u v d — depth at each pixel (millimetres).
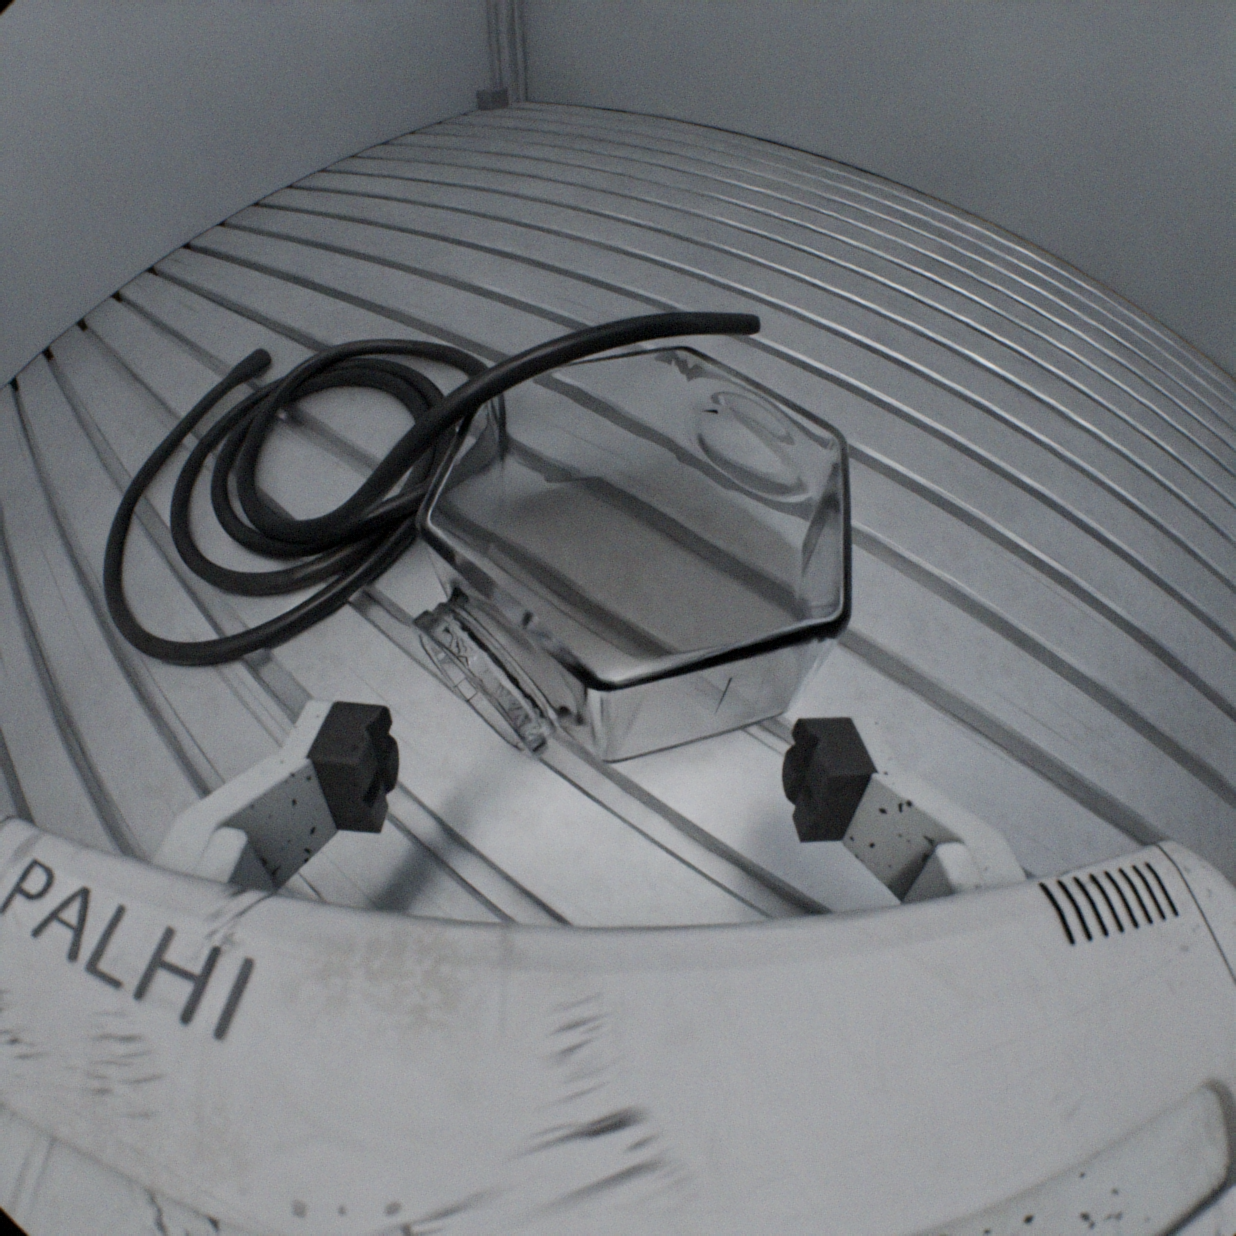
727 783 161
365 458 229
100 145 248
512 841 151
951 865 73
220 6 238
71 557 204
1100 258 353
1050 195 344
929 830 82
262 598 189
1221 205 233
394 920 55
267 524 189
